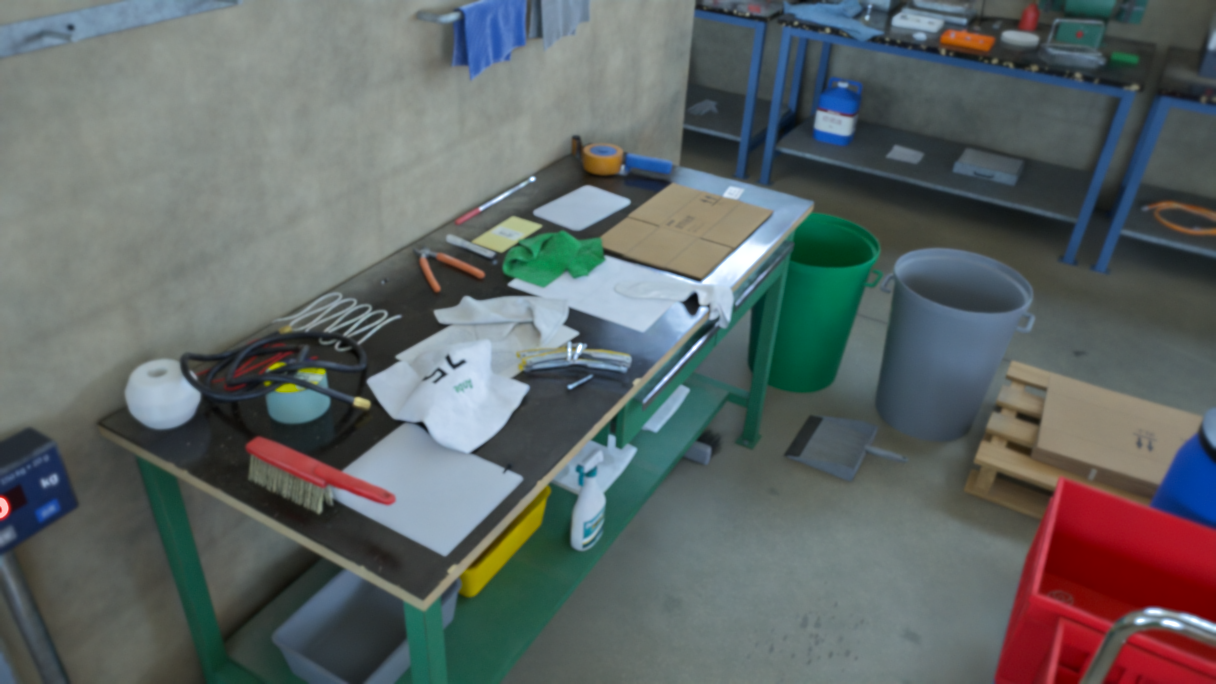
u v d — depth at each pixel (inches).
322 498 55.00
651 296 77.22
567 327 72.74
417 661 55.28
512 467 58.49
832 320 113.77
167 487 63.55
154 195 59.02
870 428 112.98
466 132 85.86
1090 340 135.33
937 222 167.34
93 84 53.21
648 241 85.39
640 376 67.60
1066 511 82.63
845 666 84.74
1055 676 71.55
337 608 77.65
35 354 55.33
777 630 87.83
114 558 65.44
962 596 92.55
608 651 84.85
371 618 78.80
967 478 107.86
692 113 189.46
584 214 89.86
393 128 76.87
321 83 68.38
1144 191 166.02
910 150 175.80
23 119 50.39
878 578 94.03
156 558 68.91
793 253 123.80
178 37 56.99
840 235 120.81
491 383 65.80
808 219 121.79
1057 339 135.11
